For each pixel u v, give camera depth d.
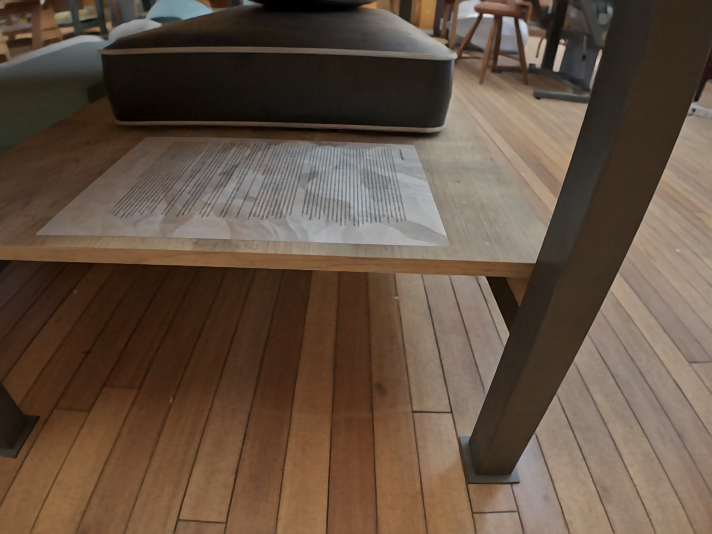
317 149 0.609
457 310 0.798
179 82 0.608
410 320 0.768
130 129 0.659
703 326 0.792
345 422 0.589
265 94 0.626
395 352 0.702
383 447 0.560
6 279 0.801
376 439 0.569
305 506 0.491
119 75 0.596
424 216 0.458
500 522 0.483
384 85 0.625
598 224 0.306
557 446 0.570
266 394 0.620
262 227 0.421
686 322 0.801
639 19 0.233
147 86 0.608
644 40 0.230
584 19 2.193
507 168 1.415
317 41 0.613
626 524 0.478
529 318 0.393
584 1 2.028
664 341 0.752
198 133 0.648
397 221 0.445
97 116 0.719
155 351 0.675
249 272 0.863
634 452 0.562
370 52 0.598
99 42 1.365
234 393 0.618
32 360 0.638
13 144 0.867
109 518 0.457
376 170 0.556
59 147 0.590
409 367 0.677
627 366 0.698
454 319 0.777
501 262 0.393
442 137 0.686
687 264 0.983
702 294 0.883
